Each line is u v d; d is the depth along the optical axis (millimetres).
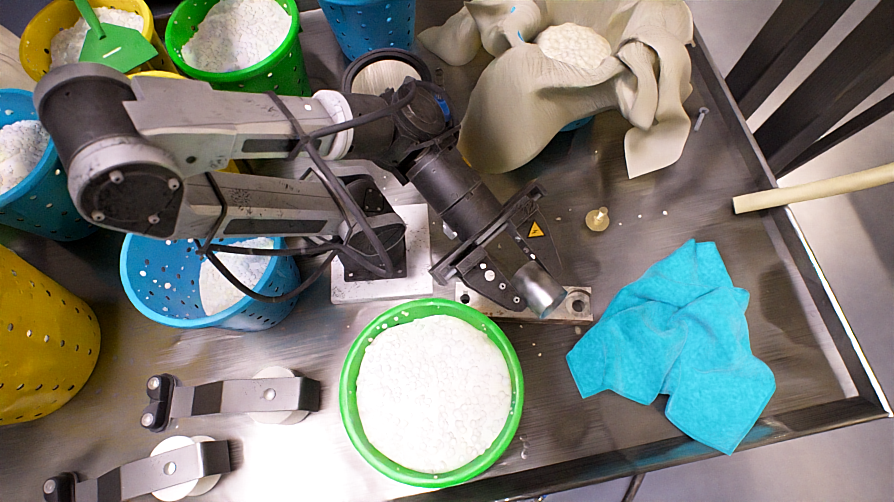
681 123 650
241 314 543
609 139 744
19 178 609
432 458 455
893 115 1735
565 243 687
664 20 614
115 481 557
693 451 565
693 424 592
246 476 596
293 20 644
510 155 670
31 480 603
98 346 654
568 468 576
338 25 728
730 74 797
